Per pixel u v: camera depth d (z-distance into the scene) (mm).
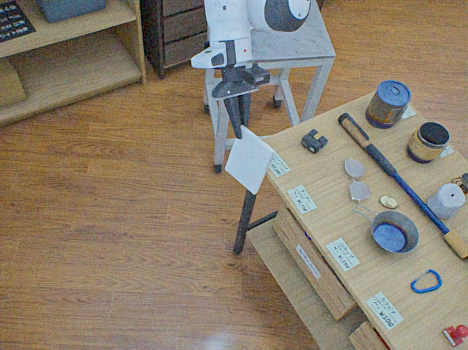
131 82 2470
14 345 1770
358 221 1331
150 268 1962
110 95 2420
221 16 1001
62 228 2021
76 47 2449
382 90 1450
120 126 2325
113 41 2496
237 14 1004
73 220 2044
